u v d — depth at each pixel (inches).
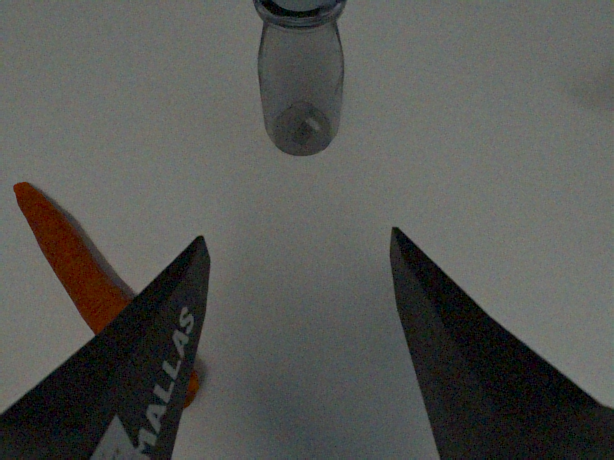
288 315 9.09
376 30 12.44
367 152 10.75
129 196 10.18
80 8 12.68
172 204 10.11
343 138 10.91
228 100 11.36
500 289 9.36
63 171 10.44
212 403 8.38
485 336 2.96
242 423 8.24
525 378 2.63
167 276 3.78
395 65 11.91
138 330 3.18
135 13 12.62
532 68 11.93
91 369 2.86
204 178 10.40
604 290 9.38
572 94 11.57
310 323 9.02
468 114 11.26
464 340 2.94
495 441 2.52
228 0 12.87
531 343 8.90
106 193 10.21
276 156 10.67
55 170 10.45
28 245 9.66
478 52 12.14
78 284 8.40
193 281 3.98
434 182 10.42
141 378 3.11
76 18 12.52
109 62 11.85
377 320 9.06
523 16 12.75
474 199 10.25
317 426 8.23
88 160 10.57
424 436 8.18
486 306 9.21
